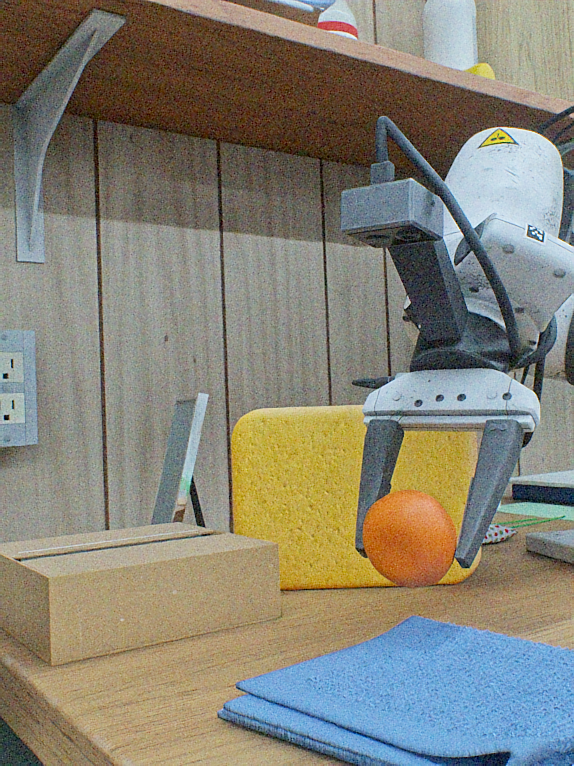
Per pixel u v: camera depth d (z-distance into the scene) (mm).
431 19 1027
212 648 476
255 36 689
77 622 461
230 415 946
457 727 317
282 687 366
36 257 822
